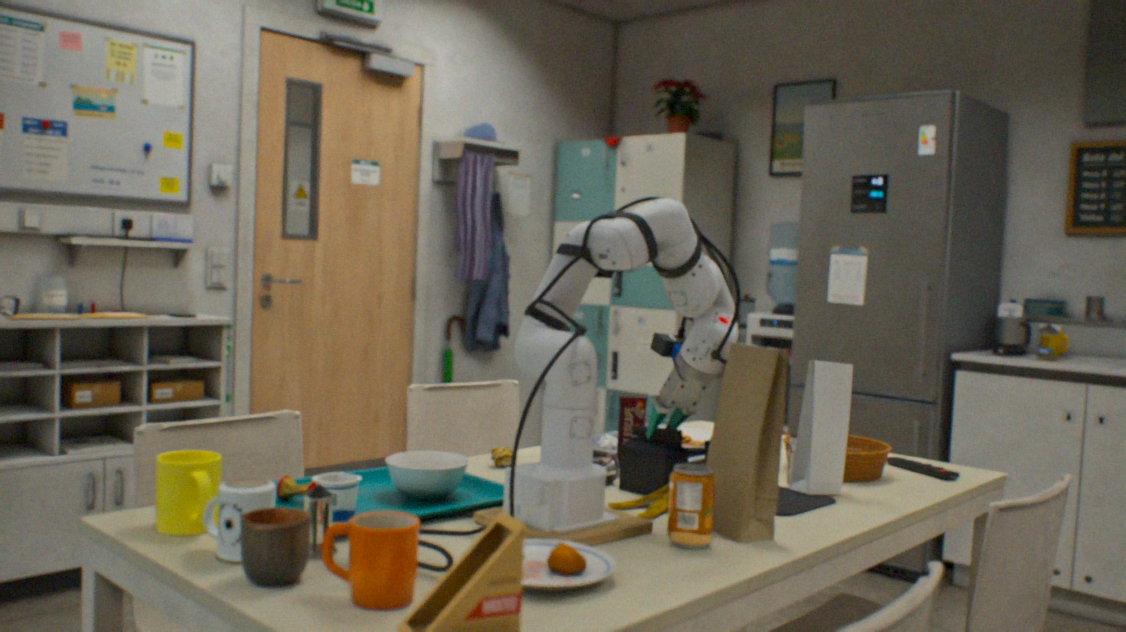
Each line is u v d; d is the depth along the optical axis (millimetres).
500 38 4750
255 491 1218
